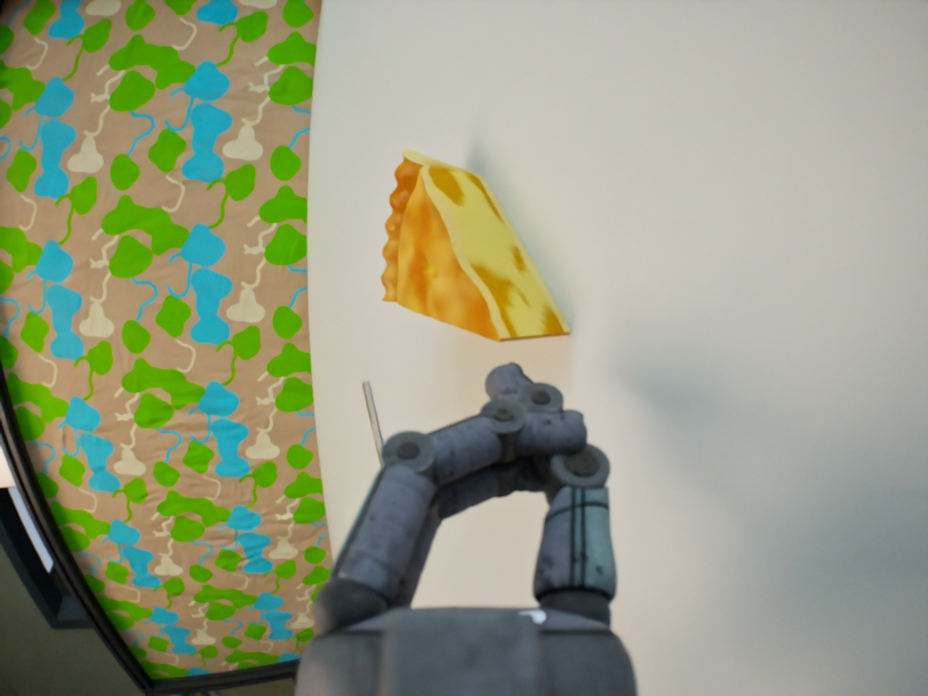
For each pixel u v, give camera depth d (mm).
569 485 85
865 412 63
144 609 743
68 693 1124
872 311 60
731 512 94
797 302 76
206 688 843
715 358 98
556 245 150
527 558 185
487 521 217
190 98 543
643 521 123
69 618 1103
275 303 725
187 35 499
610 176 122
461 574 256
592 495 82
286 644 966
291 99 623
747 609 87
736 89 79
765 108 74
